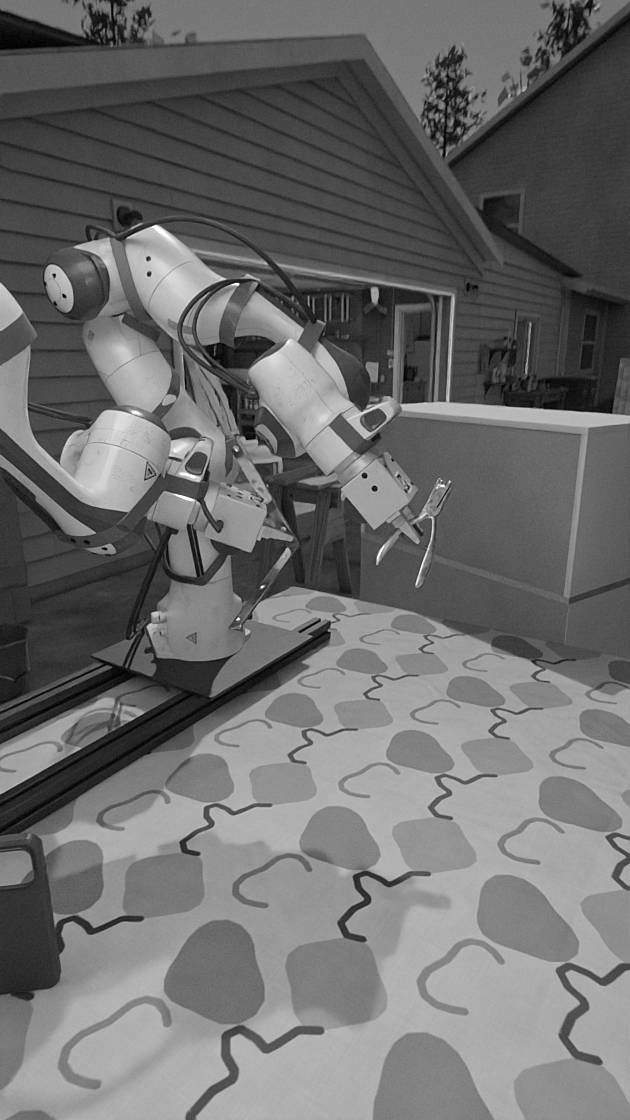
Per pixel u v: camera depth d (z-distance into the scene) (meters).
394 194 6.951
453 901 0.737
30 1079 0.558
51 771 0.902
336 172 6.052
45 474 0.702
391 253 7.098
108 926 0.707
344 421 0.850
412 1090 0.548
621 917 0.715
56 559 4.252
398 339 9.949
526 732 1.064
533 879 0.767
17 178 3.658
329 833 0.842
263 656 1.228
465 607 1.747
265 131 5.216
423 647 1.374
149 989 0.637
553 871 0.779
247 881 0.766
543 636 1.561
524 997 0.627
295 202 5.660
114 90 4.042
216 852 0.811
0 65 3.215
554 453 1.464
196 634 1.204
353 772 0.965
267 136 5.239
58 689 1.123
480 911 0.723
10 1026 0.602
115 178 4.168
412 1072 0.562
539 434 1.486
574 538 1.449
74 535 0.777
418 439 1.793
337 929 0.702
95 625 3.787
